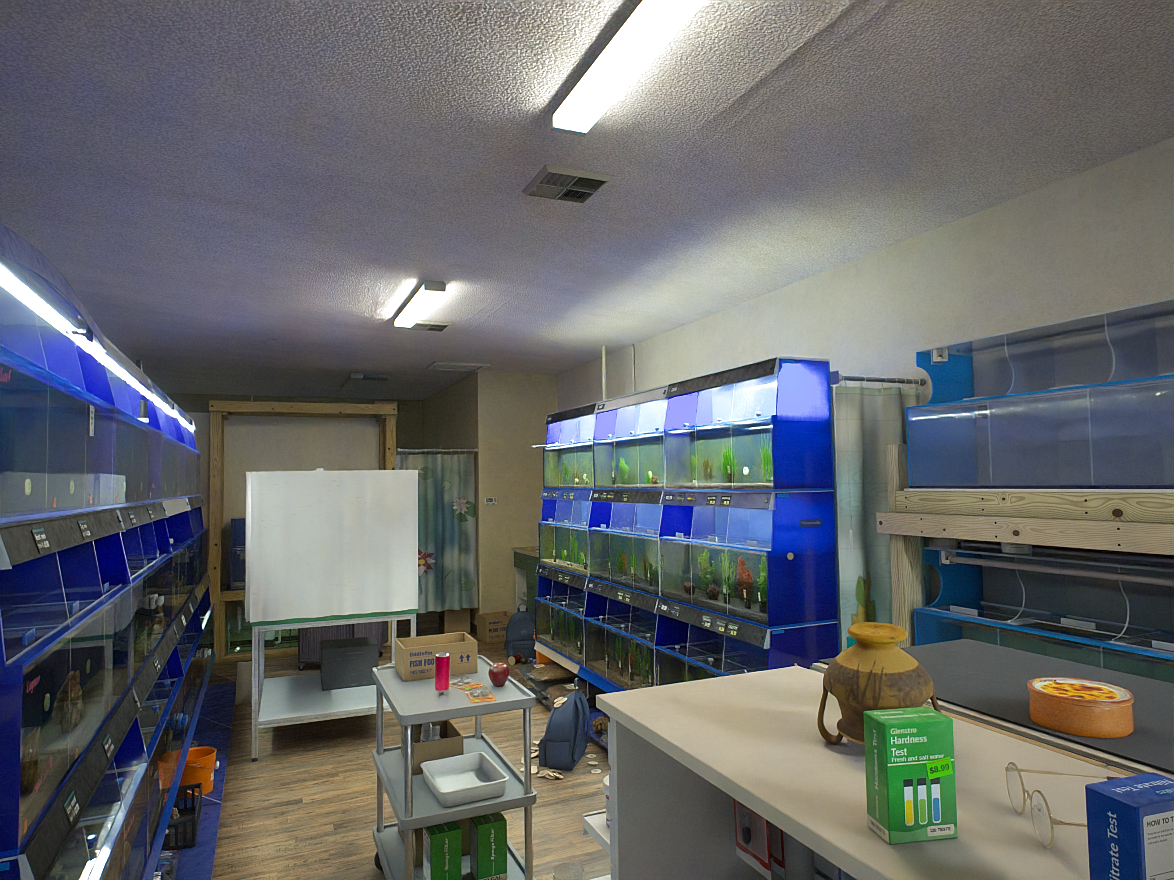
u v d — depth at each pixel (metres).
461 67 2.091
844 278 4.084
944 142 2.618
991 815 0.740
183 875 2.942
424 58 2.044
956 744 0.937
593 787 3.830
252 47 1.979
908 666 0.891
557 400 8.063
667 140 2.564
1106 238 2.814
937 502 2.949
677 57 2.061
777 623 3.210
